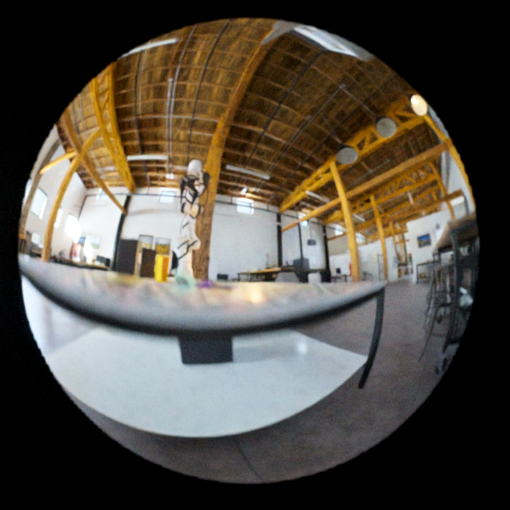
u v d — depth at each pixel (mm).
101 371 216
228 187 6992
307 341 927
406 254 9867
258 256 7574
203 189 1044
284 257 8173
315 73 1384
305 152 4517
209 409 285
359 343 979
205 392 386
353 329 1382
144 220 5690
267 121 3522
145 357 525
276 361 686
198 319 195
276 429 274
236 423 226
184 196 6094
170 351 688
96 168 3254
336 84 1513
